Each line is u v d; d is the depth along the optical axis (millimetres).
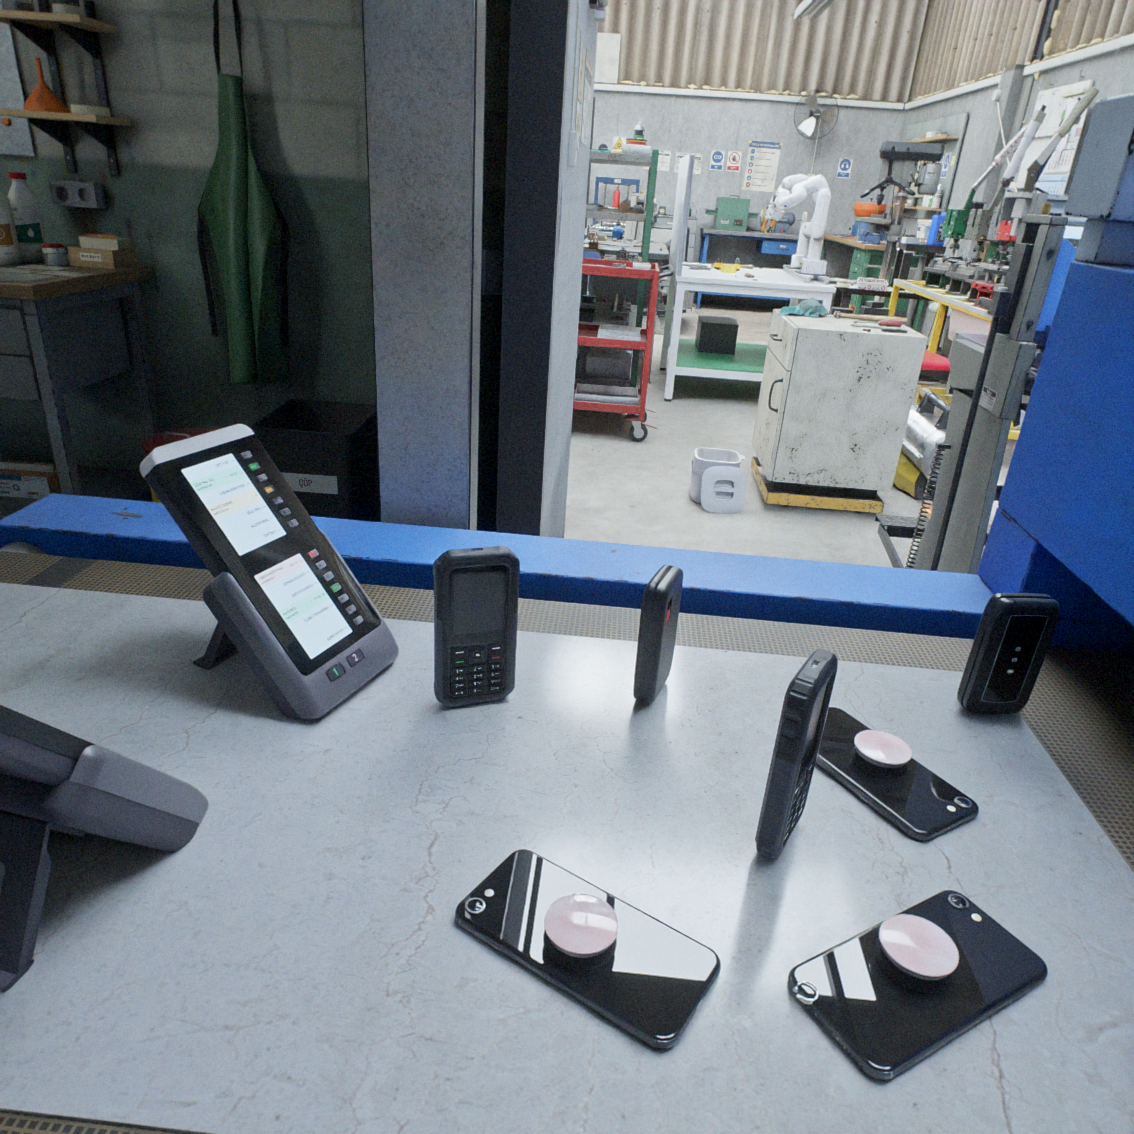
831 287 5006
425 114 790
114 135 2593
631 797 568
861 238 7849
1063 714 702
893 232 6839
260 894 473
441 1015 413
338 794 552
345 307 2762
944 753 637
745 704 681
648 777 589
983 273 5091
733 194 9633
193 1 2425
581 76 1991
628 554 910
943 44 8315
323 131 2544
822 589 861
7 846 419
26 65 2529
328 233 2668
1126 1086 402
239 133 2479
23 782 410
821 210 5041
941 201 7750
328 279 2728
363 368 2844
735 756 617
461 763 590
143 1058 383
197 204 2660
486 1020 412
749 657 750
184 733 600
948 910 485
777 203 5195
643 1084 387
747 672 726
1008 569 849
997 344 2134
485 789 566
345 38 2436
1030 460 824
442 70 774
